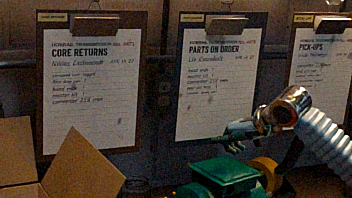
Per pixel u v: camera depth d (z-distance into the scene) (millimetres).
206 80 1242
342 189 1689
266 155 1776
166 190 1591
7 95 1347
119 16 1106
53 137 1121
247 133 1171
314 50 1355
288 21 1654
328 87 1412
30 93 1371
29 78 1358
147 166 1588
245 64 1276
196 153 1650
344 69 1418
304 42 1333
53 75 1082
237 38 1245
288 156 1497
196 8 1503
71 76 1099
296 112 1061
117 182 917
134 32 1130
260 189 1307
